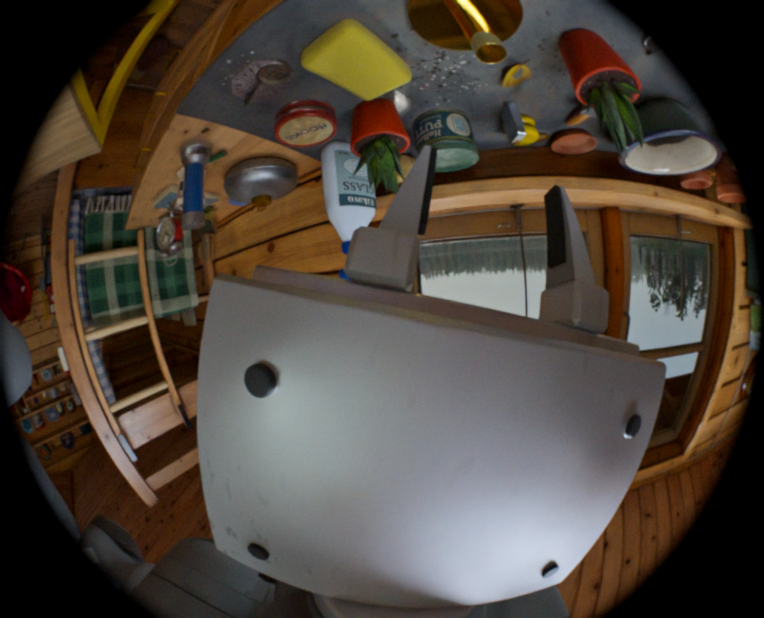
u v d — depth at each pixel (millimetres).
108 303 425
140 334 1647
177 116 182
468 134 246
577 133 207
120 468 323
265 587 52
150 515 463
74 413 680
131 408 472
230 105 160
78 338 308
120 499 452
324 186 335
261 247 716
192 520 533
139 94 309
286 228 653
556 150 284
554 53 84
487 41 71
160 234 525
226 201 621
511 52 107
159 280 627
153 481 443
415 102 224
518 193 319
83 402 271
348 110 232
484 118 251
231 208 702
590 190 249
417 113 251
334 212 335
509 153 344
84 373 300
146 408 523
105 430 324
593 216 354
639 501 226
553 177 276
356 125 221
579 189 259
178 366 1037
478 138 318
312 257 632
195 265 984
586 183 249
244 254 765
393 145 230
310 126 223
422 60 143
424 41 115
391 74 144
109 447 315
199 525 519
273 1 75
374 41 103
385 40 114
